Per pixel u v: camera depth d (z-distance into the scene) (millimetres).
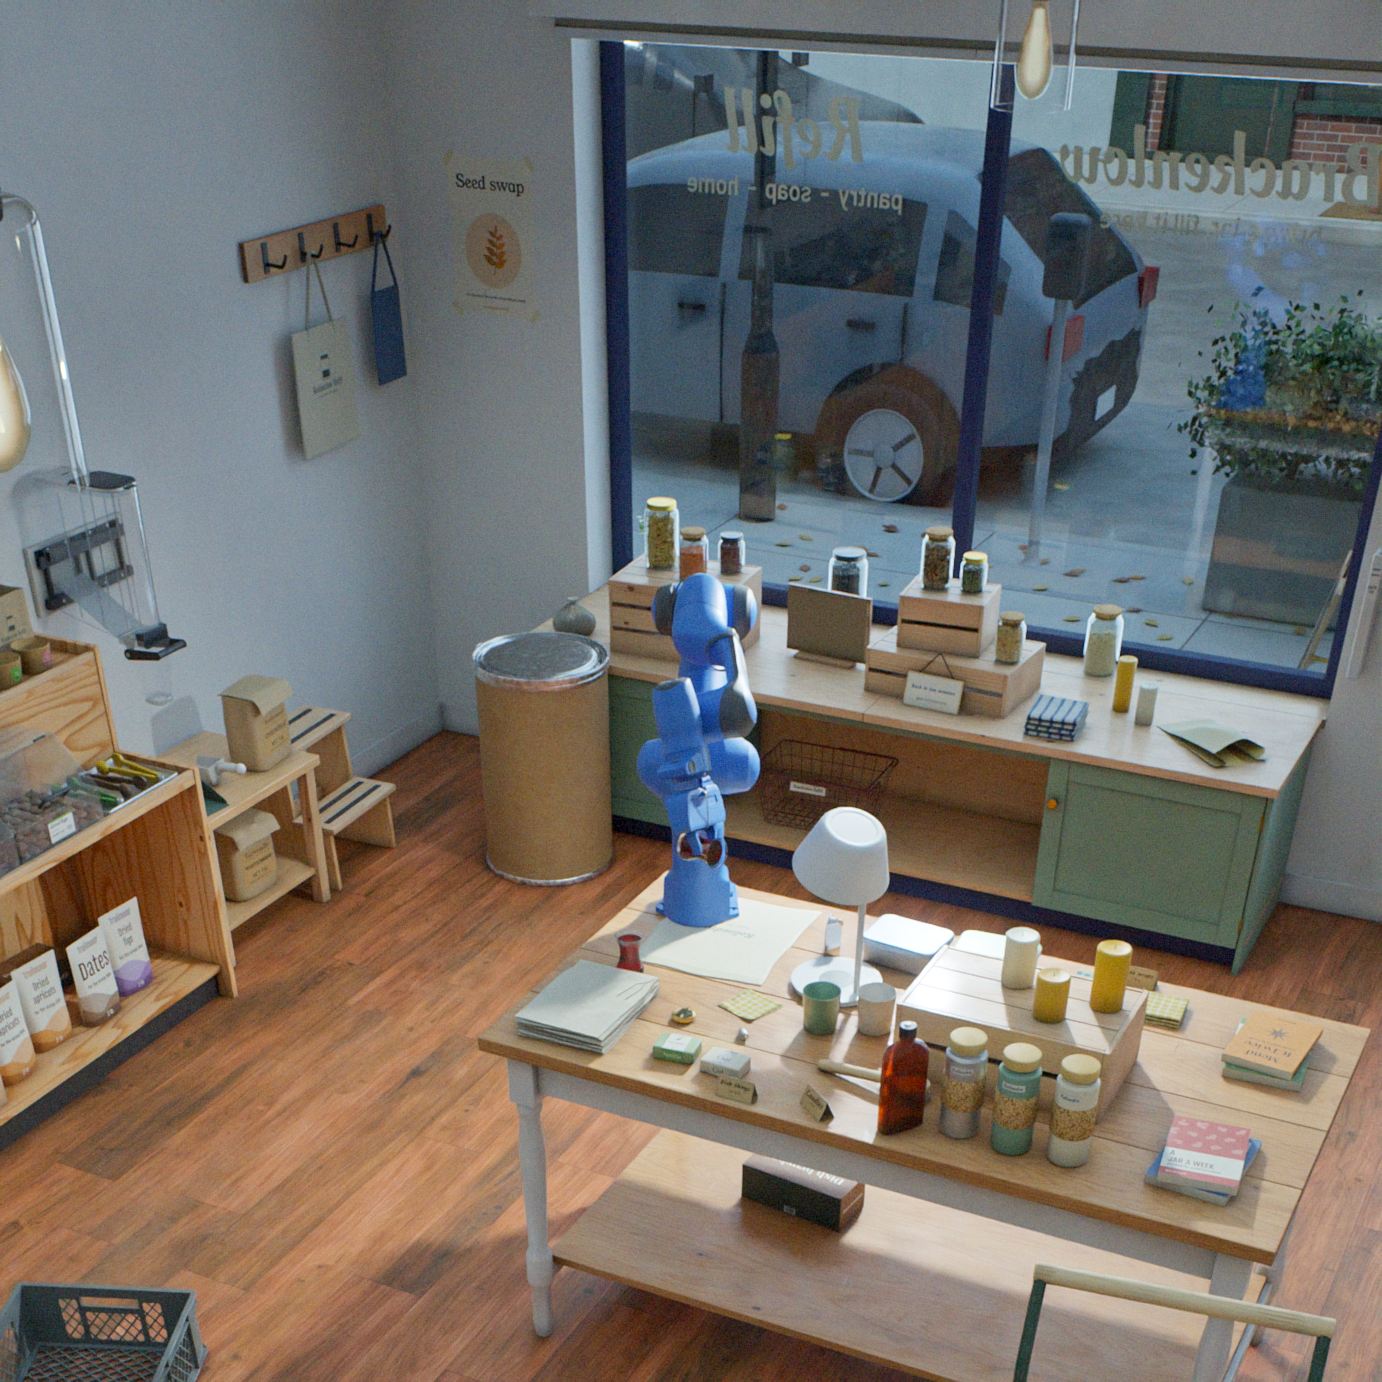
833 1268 4109
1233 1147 3367
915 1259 4135
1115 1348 3902
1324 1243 4521
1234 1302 2750
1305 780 5652
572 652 5720
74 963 4965
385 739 6635
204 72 5017
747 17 5028
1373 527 5169
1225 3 4544
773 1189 4248
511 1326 4270
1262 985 5488
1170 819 5344
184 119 5002
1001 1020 3485
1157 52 4726
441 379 6154
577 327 5848
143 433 5196
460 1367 4159
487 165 5680
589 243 5752
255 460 5634
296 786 6274
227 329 5370
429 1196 4660
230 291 5338
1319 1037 3686
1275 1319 2732
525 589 6467
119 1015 5138
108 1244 4504
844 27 4938
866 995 3743
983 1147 3429
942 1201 3518
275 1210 4613
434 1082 5068
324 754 6059
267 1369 4152
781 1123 3507
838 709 5585
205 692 5733
